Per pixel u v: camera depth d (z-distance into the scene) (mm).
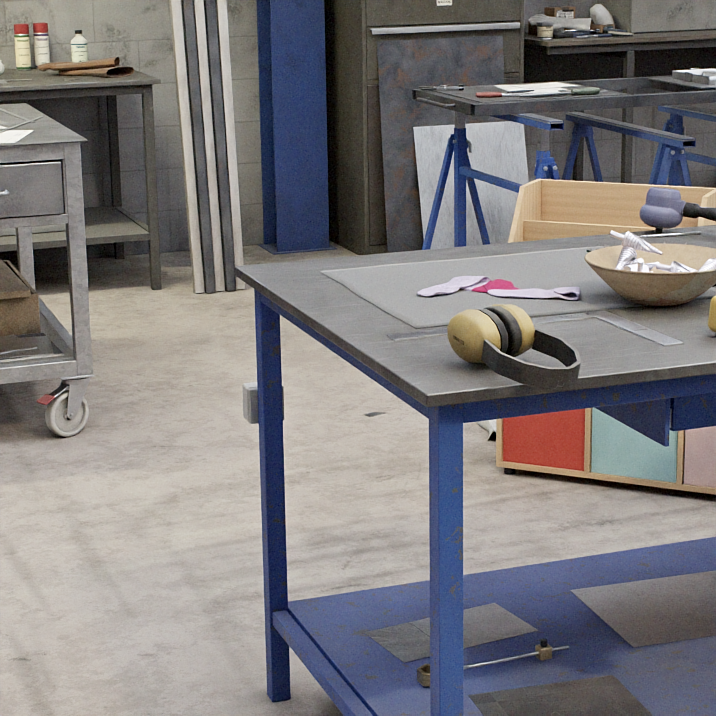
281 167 8077
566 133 8800
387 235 7890
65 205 5161
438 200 6531
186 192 7271
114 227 7489
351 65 7907
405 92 7838
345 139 8088
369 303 3014
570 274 3206
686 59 8911
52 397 5265
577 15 8669
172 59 8029
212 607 4014
